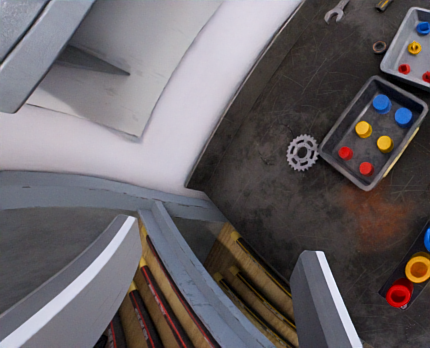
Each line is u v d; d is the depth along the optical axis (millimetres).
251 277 613
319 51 555
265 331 555
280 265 461
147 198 419
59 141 295
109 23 270
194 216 547
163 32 341
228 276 642
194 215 545
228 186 560
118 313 404
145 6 294
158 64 365
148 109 389
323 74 533
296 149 505
